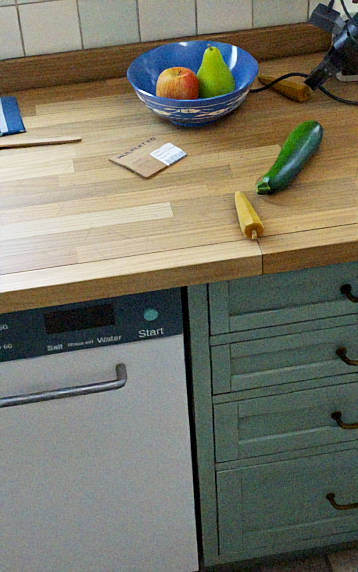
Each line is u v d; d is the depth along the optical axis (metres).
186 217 1.481
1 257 1.427
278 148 1.624
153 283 1.399
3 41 1.788
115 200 1.529
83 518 1.750
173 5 1.800
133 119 1.729
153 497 1.746
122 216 1.493
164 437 1.652
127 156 1.619
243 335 1.534
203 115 1.633
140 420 1.616
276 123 1.690
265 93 1.778
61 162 1.627
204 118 1.643
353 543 2.045
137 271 1.383
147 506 1.759
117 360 1.522
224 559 1.901
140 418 1.613
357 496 1.858
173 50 1.771
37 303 1.386
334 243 1.410
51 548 1.788
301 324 1.540
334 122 1.682
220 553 1.886
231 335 1.530
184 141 1.659
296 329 1.545
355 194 1.505
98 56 1.824
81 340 1.478
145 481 1.715
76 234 1.462
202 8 1.814
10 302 1.376
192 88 1.652
